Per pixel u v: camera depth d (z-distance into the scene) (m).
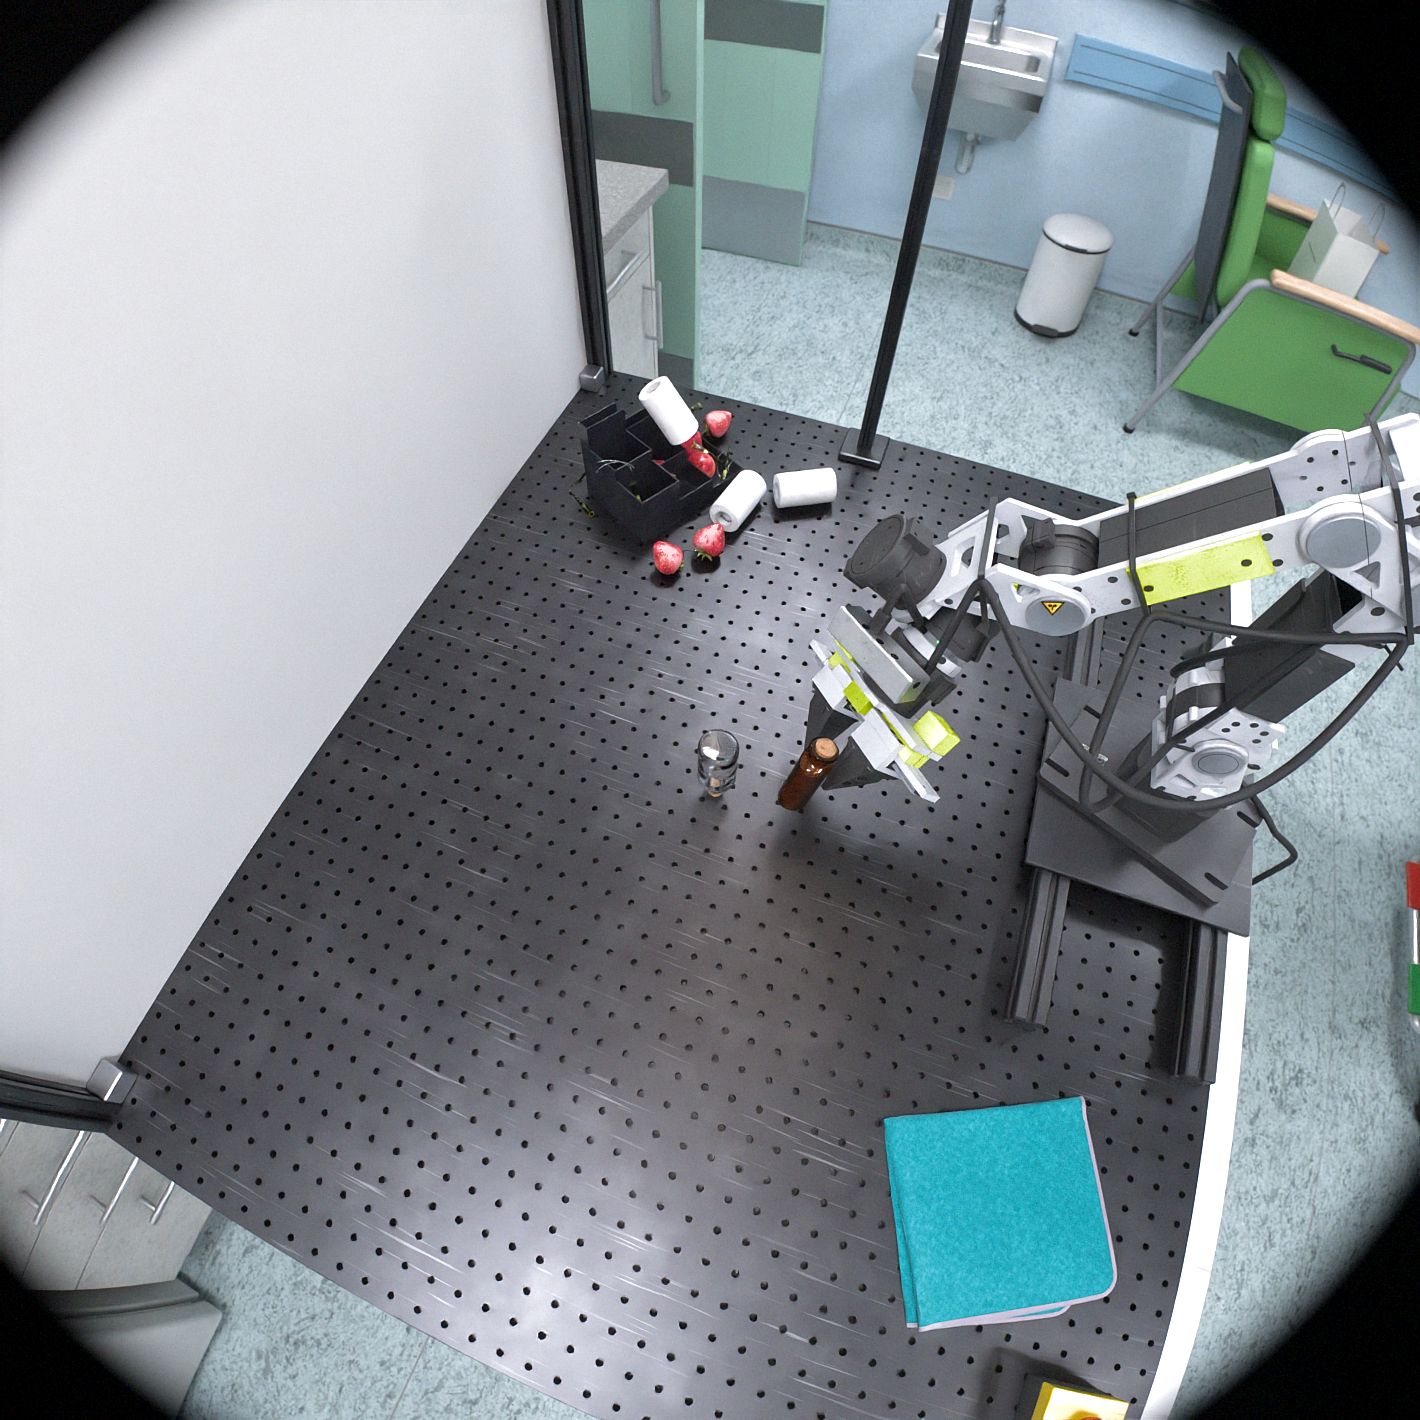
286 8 0.464
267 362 0.589
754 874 0.749
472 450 0.923
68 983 0.577
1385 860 1.649
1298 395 2.082
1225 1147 0.611
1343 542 0.403
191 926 0.708
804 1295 0.565
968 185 2.608
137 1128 0.623
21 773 0.491
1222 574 0.461
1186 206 2.354
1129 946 0.706
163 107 0.418
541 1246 0.585
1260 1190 1.304
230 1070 0.653
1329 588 0.478
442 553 0.935
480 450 0.940
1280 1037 1.456
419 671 0.877
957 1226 0.585
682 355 2.144
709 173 2.751
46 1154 0.811
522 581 0.946
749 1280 0.572
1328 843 1.677
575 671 0.876
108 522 0.502
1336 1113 1.366
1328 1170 1.308
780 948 0.712
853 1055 0.662
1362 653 0.471
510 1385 1.182
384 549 0.823
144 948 0.654
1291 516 0.417
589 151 0.878
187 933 0.705
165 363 0.502
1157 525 0.493
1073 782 0.747
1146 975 0.691
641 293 1.697
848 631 0.602
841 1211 0.598
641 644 0.895
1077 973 0.695
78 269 0.415
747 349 2.650
